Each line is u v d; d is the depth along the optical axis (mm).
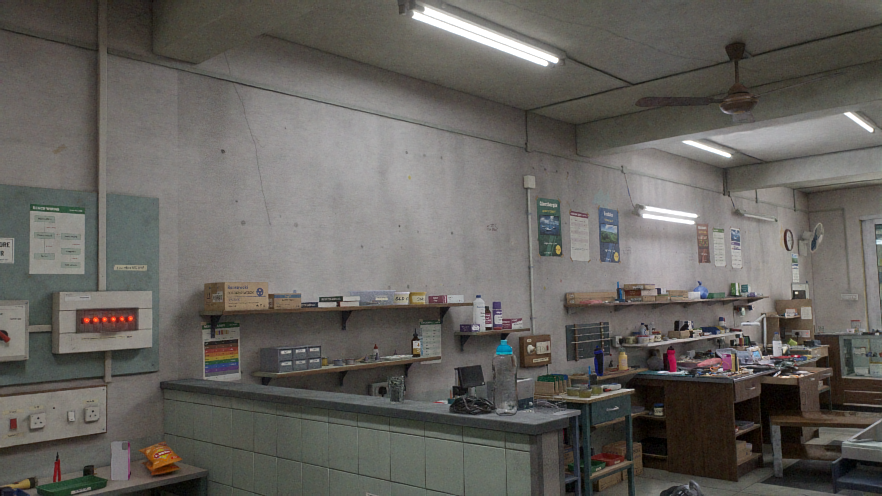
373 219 4284
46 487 2651
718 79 4853
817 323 10489
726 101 4116
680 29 3915
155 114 3333
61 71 3042
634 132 5653
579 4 3541
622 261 6448
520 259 5329
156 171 3318
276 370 3527
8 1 2910
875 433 3071
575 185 5959
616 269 6360
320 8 3499
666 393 6070
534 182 5446
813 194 10583
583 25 3817
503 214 5216
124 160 3212
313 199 3968
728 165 8148
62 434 2898
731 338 8161
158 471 2838
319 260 3969
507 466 1958
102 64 3141
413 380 4435
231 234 3580
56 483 2680
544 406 4812
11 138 2884
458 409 2105
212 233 3504
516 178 5362
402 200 4472
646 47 4184
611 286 6276
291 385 3778
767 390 7039
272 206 3769
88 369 3020
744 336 7739
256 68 3755
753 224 8923
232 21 2991
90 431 2977
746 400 6183
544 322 5499
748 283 8662
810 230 10594
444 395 4629
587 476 4747
